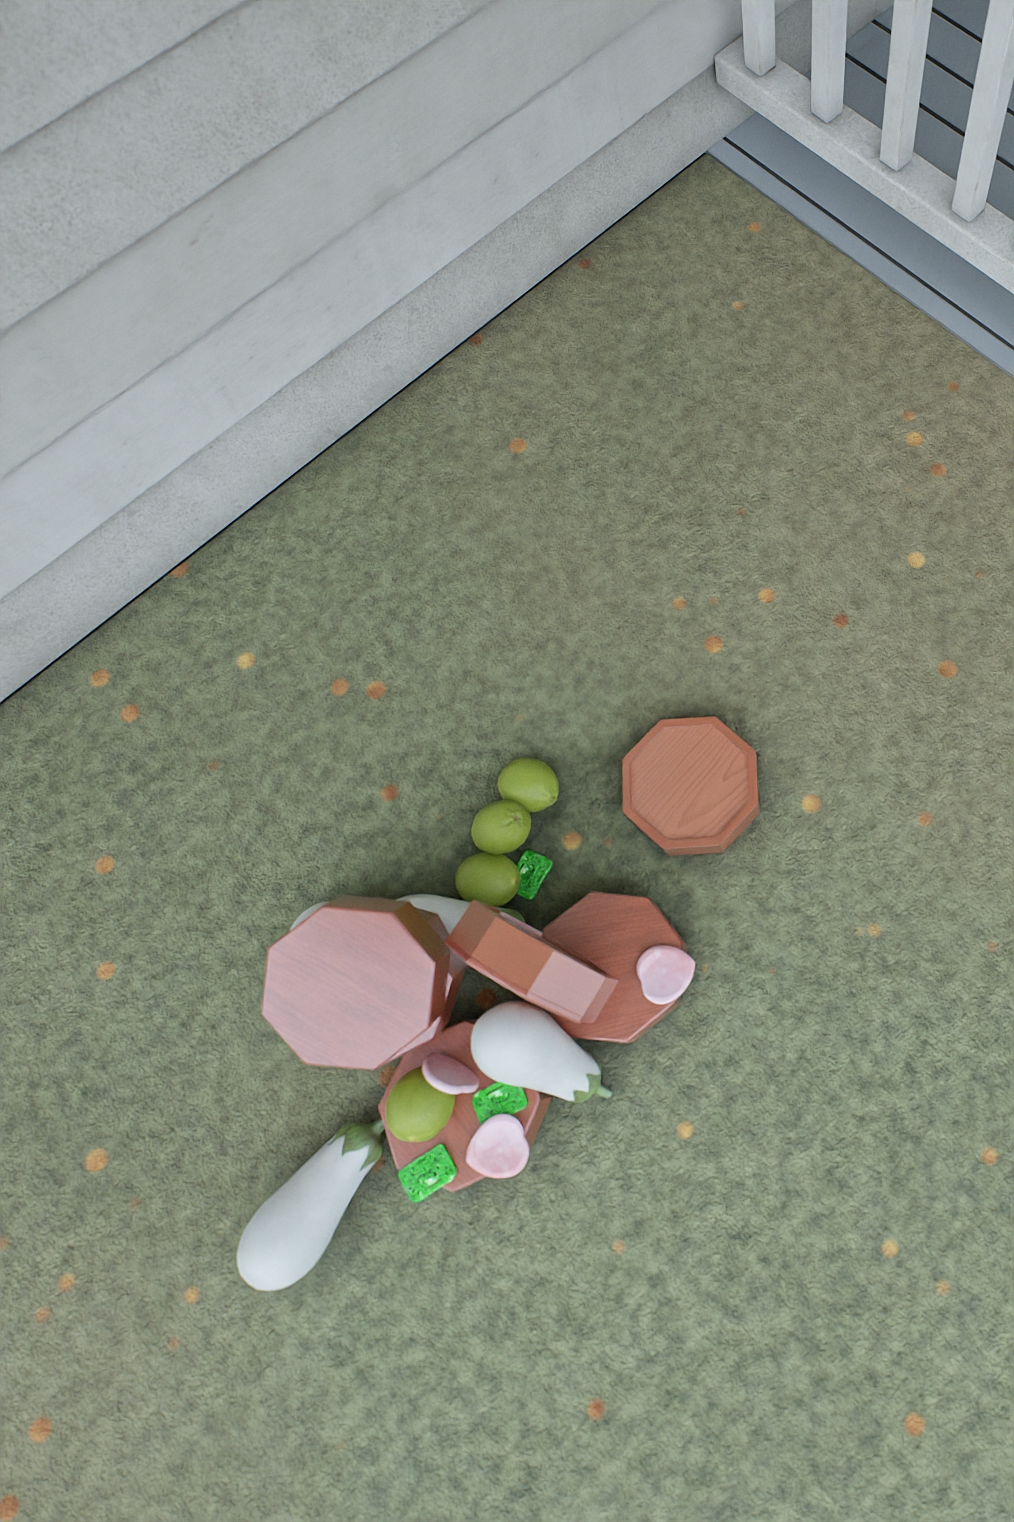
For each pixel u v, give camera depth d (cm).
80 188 81.1
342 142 95.7
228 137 87.0
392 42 92.4
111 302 89.2
